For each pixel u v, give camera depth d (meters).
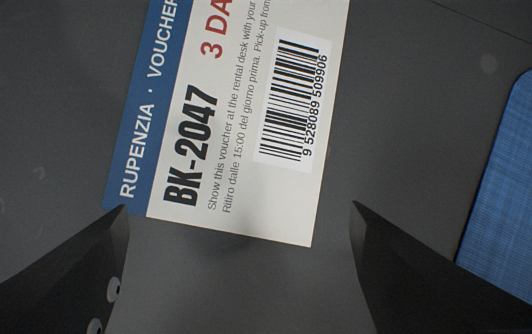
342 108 0.243
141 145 0.217
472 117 0.259
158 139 0.219
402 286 0.095
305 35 0.242
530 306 0.078
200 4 0.232
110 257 0.109
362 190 0.239
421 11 0.261
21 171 0.205
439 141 0.252
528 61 0.272
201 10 0.232
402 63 0.254
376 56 0.251
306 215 0.230
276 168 0.229
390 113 0.248
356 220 0.120
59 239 0.205
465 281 0.085
